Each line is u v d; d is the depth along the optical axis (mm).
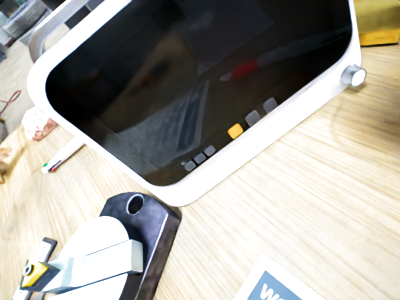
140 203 204
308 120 177
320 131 168
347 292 120
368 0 185
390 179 135
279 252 143
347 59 160
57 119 120
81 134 126
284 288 131
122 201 199
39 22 5100
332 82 166
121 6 102
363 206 135
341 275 124
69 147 297
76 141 296
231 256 154
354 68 155
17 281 237
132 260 150
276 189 162
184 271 163
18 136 427
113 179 246
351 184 143
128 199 197
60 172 300
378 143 147
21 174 348
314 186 152
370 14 176
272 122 168
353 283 120
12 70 5164
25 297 215
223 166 176
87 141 132
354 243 128
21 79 4430
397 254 118
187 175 166
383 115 154
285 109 166
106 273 152
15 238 275
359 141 153
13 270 248
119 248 157
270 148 180
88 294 150
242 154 175
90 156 287
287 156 171
